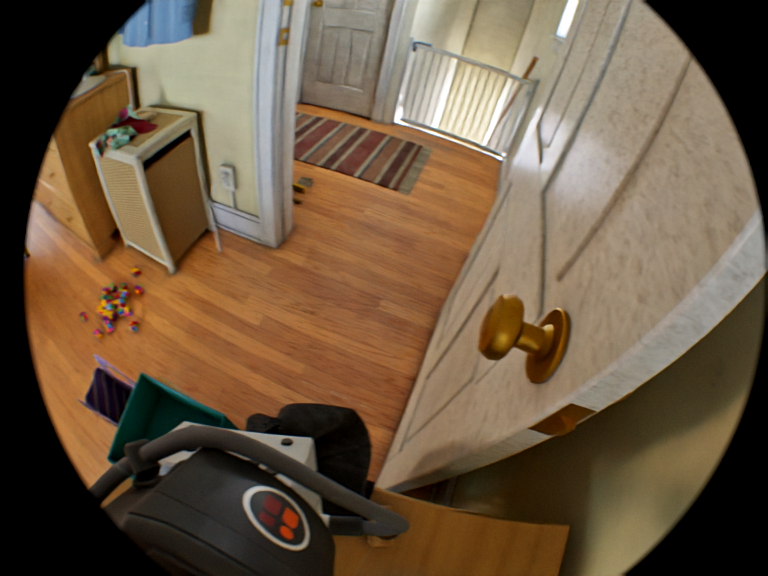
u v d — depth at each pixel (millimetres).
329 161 1967
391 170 2021
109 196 1027
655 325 123
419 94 3064
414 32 1928
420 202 1874
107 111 873
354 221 1669
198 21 739
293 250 1475
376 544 246
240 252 1407
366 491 291
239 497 68
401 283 1477
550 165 442
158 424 277
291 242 1503
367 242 1594
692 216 111
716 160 92
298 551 63
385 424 1075
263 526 63
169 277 1238
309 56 2165
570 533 311
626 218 184
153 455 78
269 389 1064
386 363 1224
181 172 1080
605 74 291
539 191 467
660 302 124
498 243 698
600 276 201
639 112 189
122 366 936
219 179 1176
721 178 88
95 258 1179
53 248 1119
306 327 1250
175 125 921
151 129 883
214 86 942
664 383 292
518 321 224
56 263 1076
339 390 1121
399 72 2114
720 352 210
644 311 137
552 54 1575
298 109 2417
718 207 90
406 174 2024
